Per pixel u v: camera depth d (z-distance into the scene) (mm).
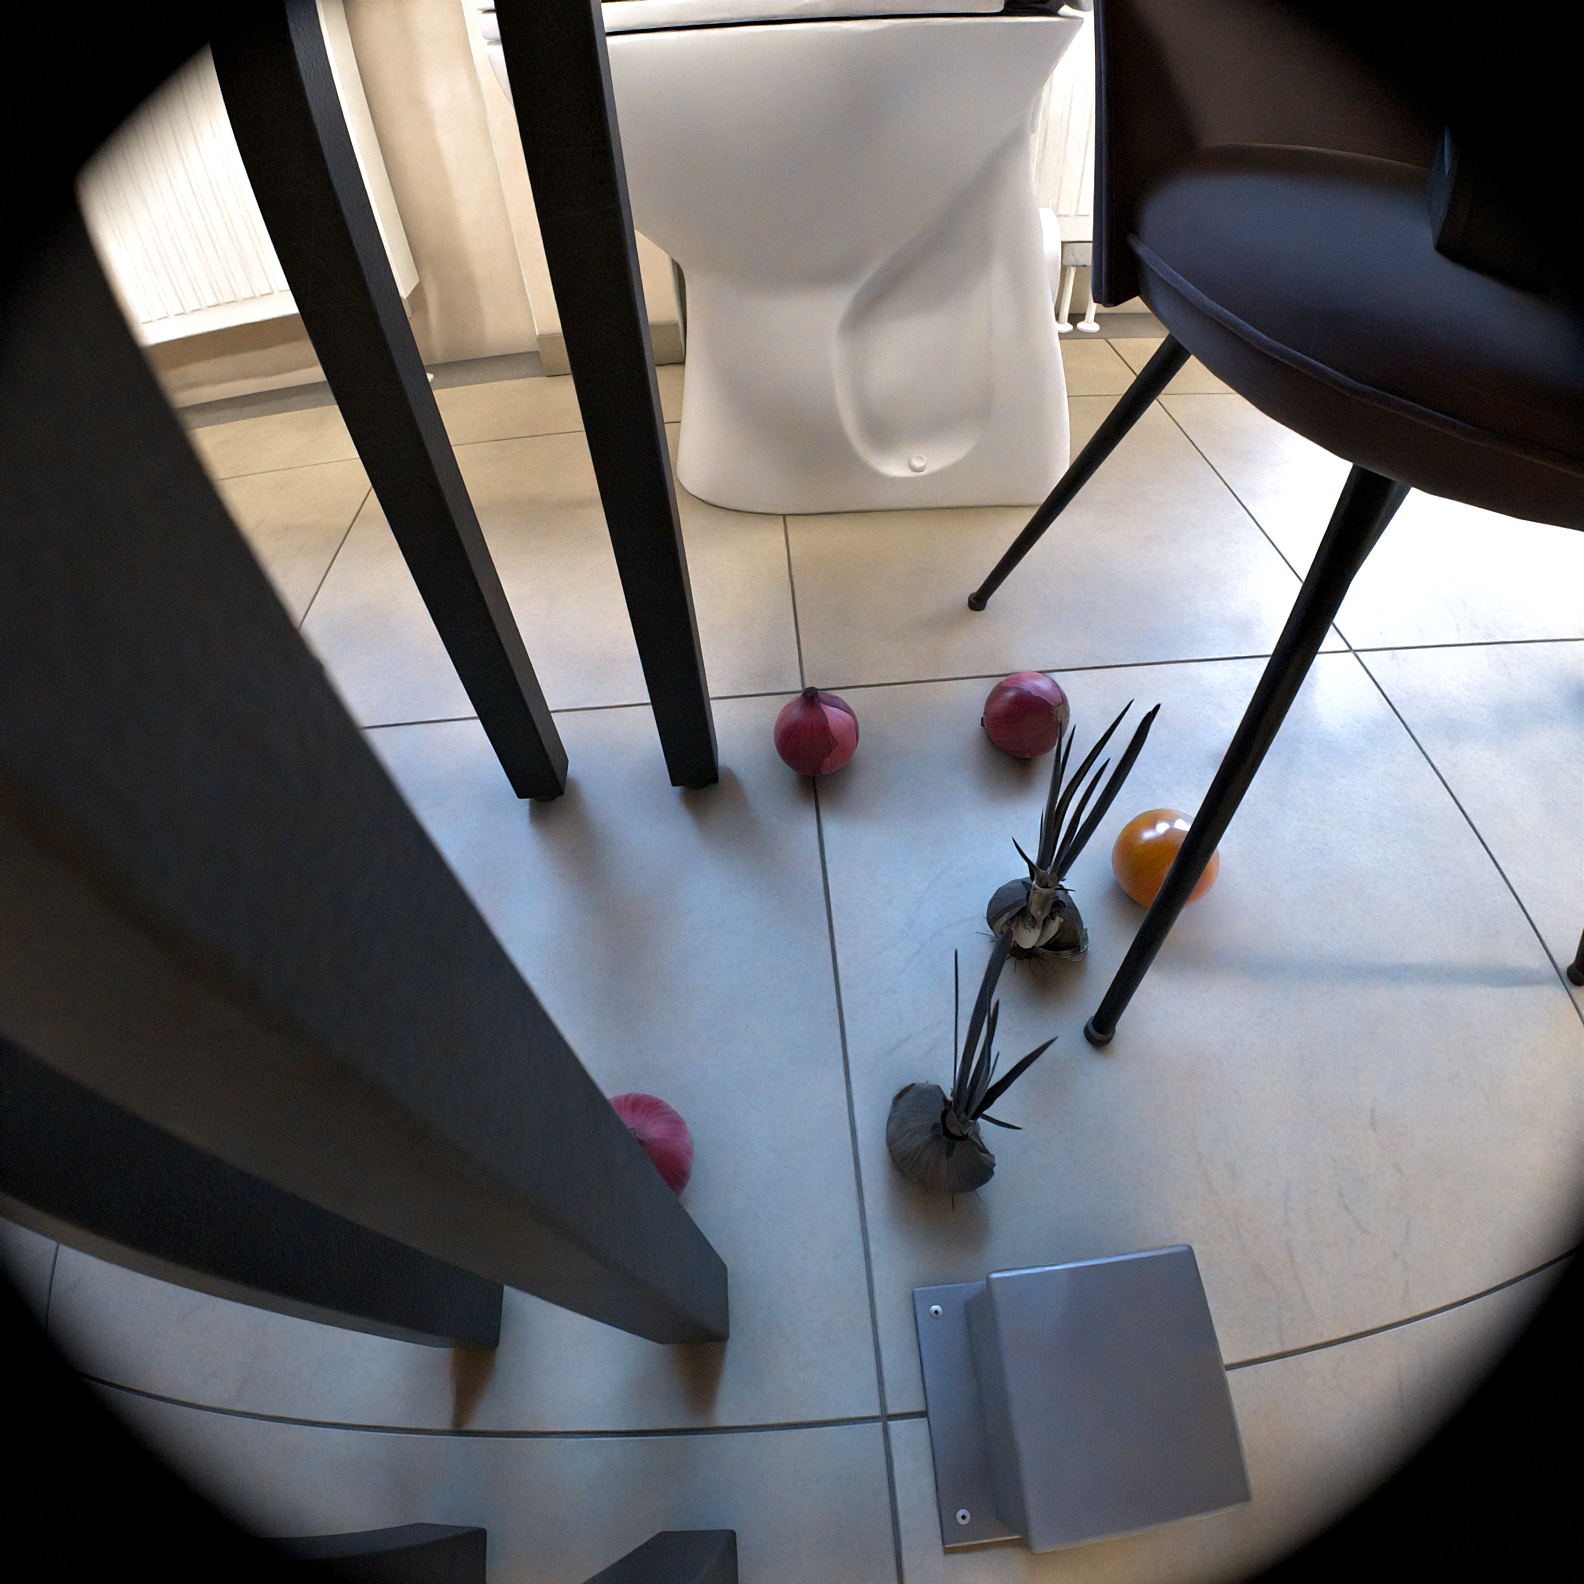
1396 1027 560
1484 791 693
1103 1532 313
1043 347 889
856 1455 422
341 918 99
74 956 70
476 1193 142
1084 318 1405
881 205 740
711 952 635
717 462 1006
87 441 60
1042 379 912
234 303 1194
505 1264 205
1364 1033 560
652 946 641
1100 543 955
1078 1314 375
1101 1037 563
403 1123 111
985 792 723
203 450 1276
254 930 81
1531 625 838
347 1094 100
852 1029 589
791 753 701
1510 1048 539
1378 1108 524
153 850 67
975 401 951
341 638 914
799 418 941
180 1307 474
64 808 57
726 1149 539
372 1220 159
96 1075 94
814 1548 392
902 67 595
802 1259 493
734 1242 502
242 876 80
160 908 68
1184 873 494
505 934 654
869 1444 426
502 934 654
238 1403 437
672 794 740
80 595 60
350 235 376
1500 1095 518
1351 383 282
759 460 982
